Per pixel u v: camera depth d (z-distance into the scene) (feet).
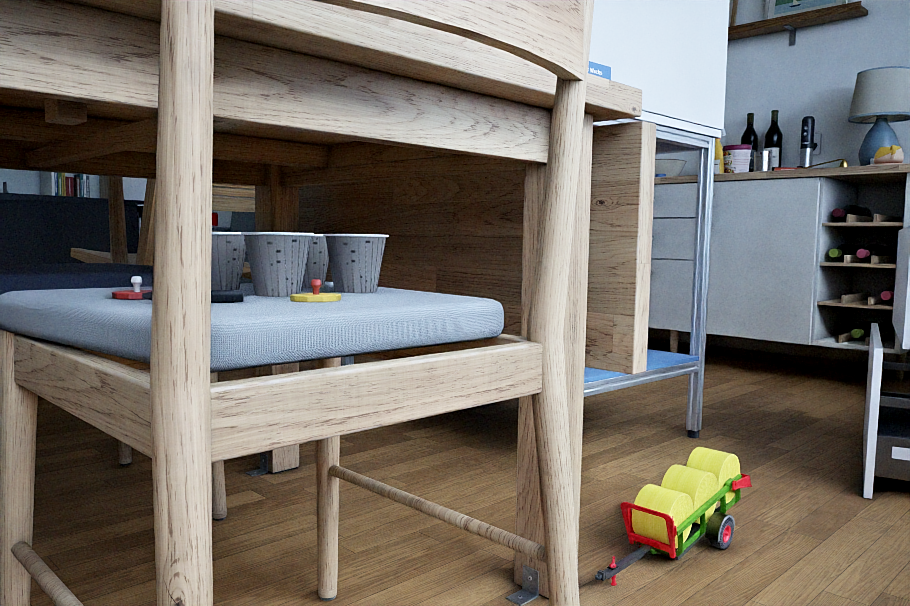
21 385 2.305
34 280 3.554
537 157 3.276
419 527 4.349
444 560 3.904
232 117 2.233
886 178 8.974
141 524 4.313
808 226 9.000
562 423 2.348
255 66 2.273
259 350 1.740
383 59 2.454
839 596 3.562
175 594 1.463
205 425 1.507
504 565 3.856
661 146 6.572
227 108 2.219
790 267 9.181
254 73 2.273
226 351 1.680
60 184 19.340
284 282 2.366
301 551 3.984
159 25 2.055
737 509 4.728
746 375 9.638
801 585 3.674
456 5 1.679
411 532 4.272
